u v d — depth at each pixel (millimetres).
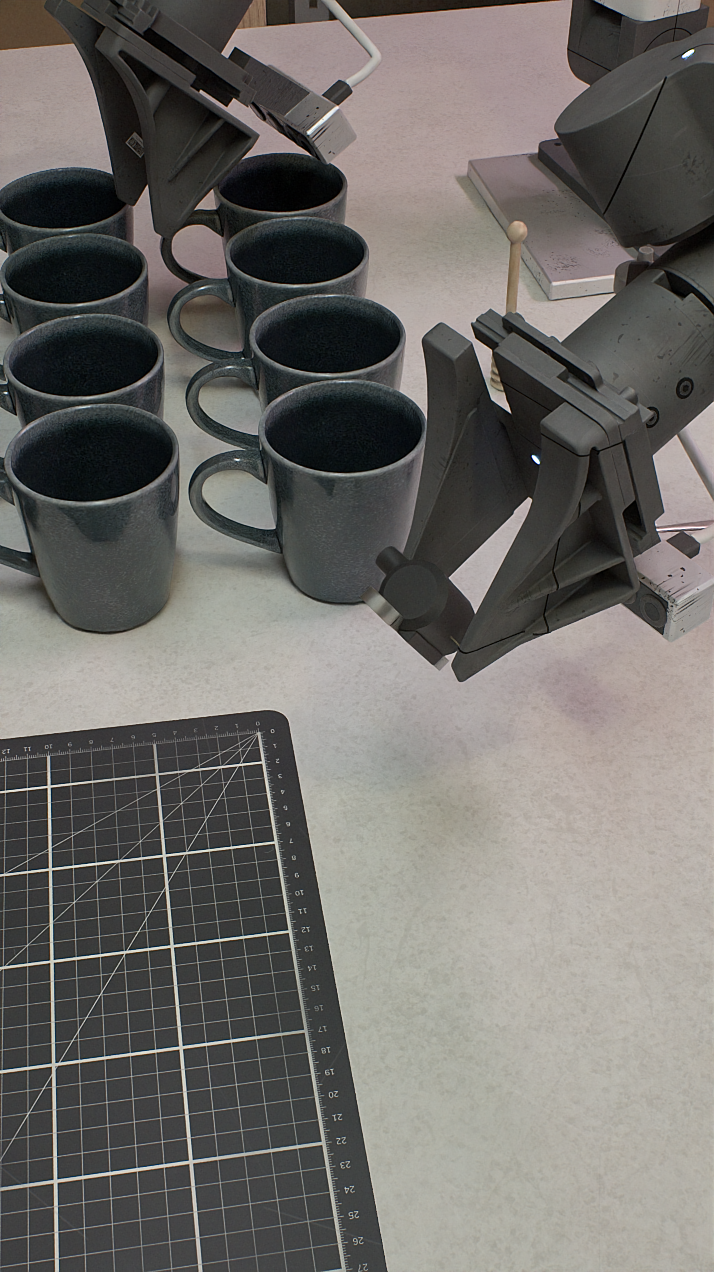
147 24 812
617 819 712
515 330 578
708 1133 593
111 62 821
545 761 739
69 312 877
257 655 795
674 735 752
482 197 1174
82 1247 557
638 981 645
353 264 948
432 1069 614
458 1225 566
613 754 743
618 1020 631
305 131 890
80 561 763
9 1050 618
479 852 697
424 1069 614
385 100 1313
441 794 724
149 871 687
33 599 828
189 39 833
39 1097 603
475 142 1251
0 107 1304
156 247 1121
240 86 861
